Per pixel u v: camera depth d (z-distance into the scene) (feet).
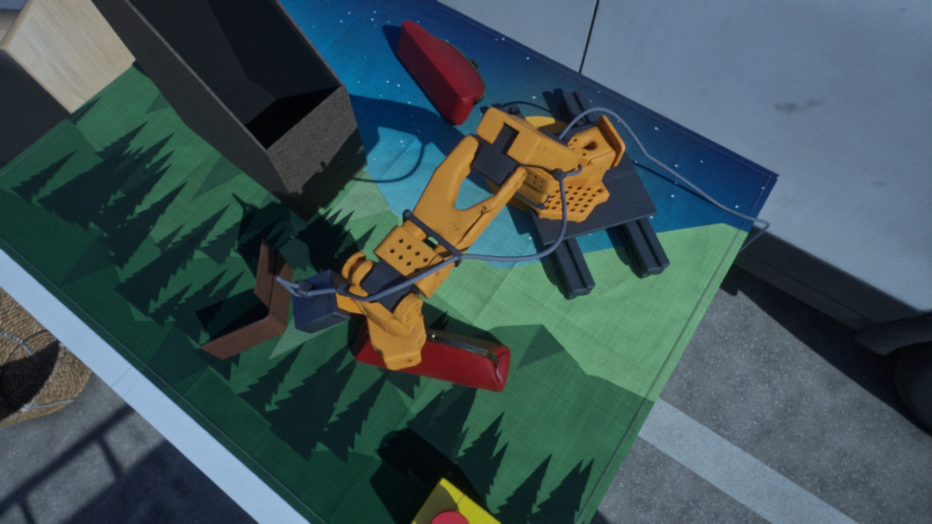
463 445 1.795
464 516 1.477
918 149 2.563
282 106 2.397
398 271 1.251
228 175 2.258
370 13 2.649
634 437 1.800
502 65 2.497
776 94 2.781
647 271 1.962
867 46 2.314
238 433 1.819
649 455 4.371
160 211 2.188
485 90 2.376
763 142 3.104
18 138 3.219
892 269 3.277
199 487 4.307
